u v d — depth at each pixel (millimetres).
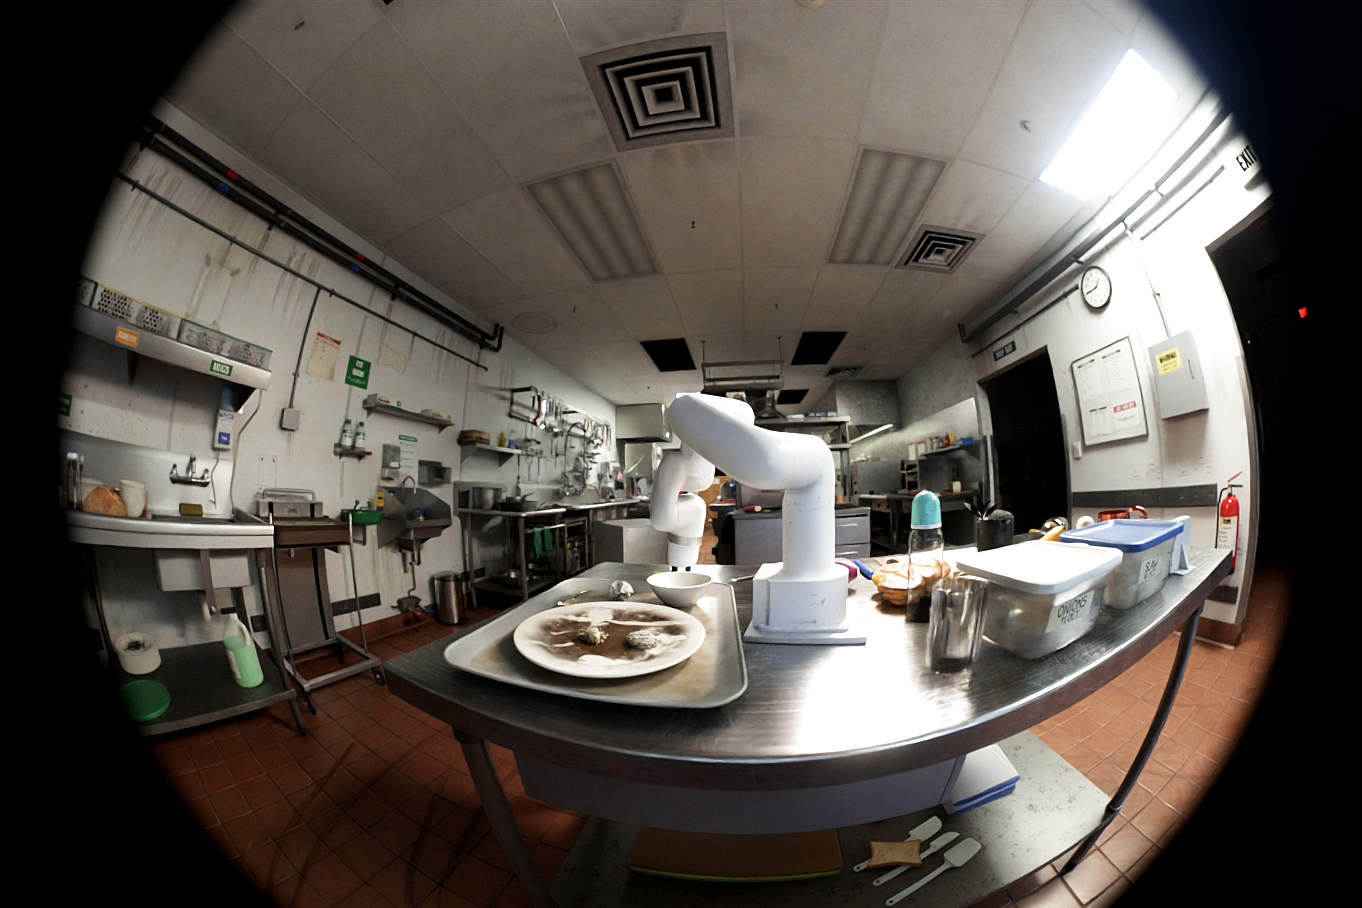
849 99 1021
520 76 876
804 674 334
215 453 681
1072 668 168
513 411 3597
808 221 1952
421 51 572
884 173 1441
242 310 782
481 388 3103
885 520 5878
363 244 1573
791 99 1081
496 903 255
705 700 287
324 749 513
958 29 470
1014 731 160
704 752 215
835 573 470
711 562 5037
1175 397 668
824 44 764
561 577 3413
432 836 409
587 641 419
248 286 786
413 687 252
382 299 1849
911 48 659
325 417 1454
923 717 207
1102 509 1348
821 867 326
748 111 1176
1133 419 1070
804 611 442
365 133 833
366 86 592
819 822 224
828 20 645
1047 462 3608
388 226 1546
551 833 586
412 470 2213
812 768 193
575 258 2325
